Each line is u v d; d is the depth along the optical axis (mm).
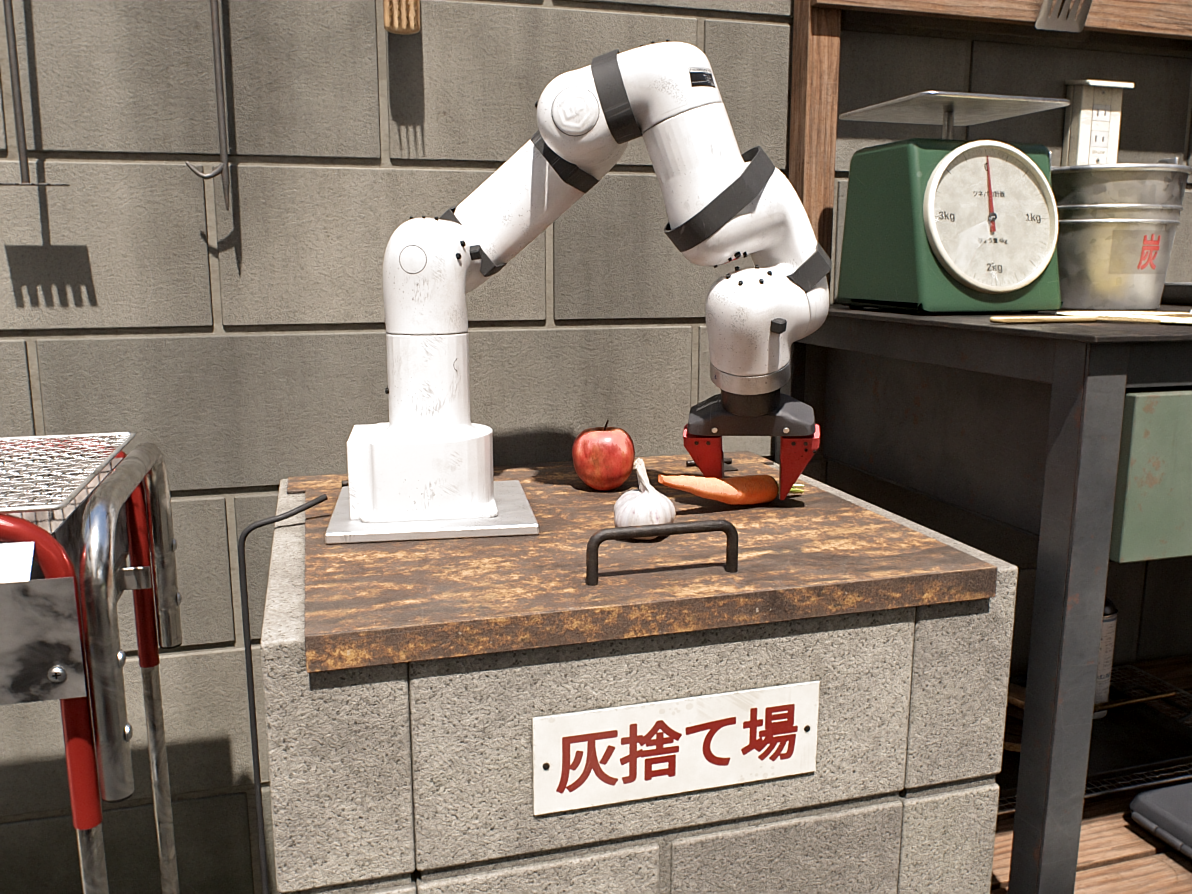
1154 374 819
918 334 1024
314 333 1178
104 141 1078
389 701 704
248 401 1168
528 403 1264
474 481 950
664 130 871
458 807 734
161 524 940
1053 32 1383
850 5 1211
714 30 1247
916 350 1028
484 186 1032
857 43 1304
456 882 744
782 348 912
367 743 705
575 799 756
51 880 1200
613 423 1301
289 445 1190
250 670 976
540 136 962
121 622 1171
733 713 782
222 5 1087
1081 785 871
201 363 1146
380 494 922
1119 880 1022
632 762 764
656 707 762
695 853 799
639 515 882
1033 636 872
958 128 1367
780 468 1000
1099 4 1308
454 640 701
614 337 1280
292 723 687
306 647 672
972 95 1028
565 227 1238
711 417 968
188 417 1152
